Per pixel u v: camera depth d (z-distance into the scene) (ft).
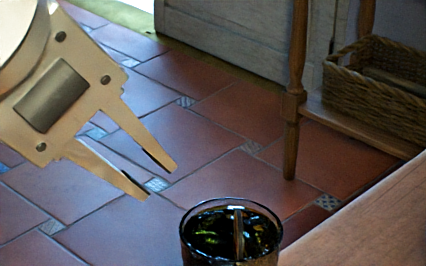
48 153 1.637
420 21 7.725
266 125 8.761
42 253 7.176
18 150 1.580
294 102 7.465
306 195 7.774
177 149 8.426
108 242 7.279
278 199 7.733
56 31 1.462
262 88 9.379
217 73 9.679
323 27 8.646
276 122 8.805
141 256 7.123
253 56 9.502
